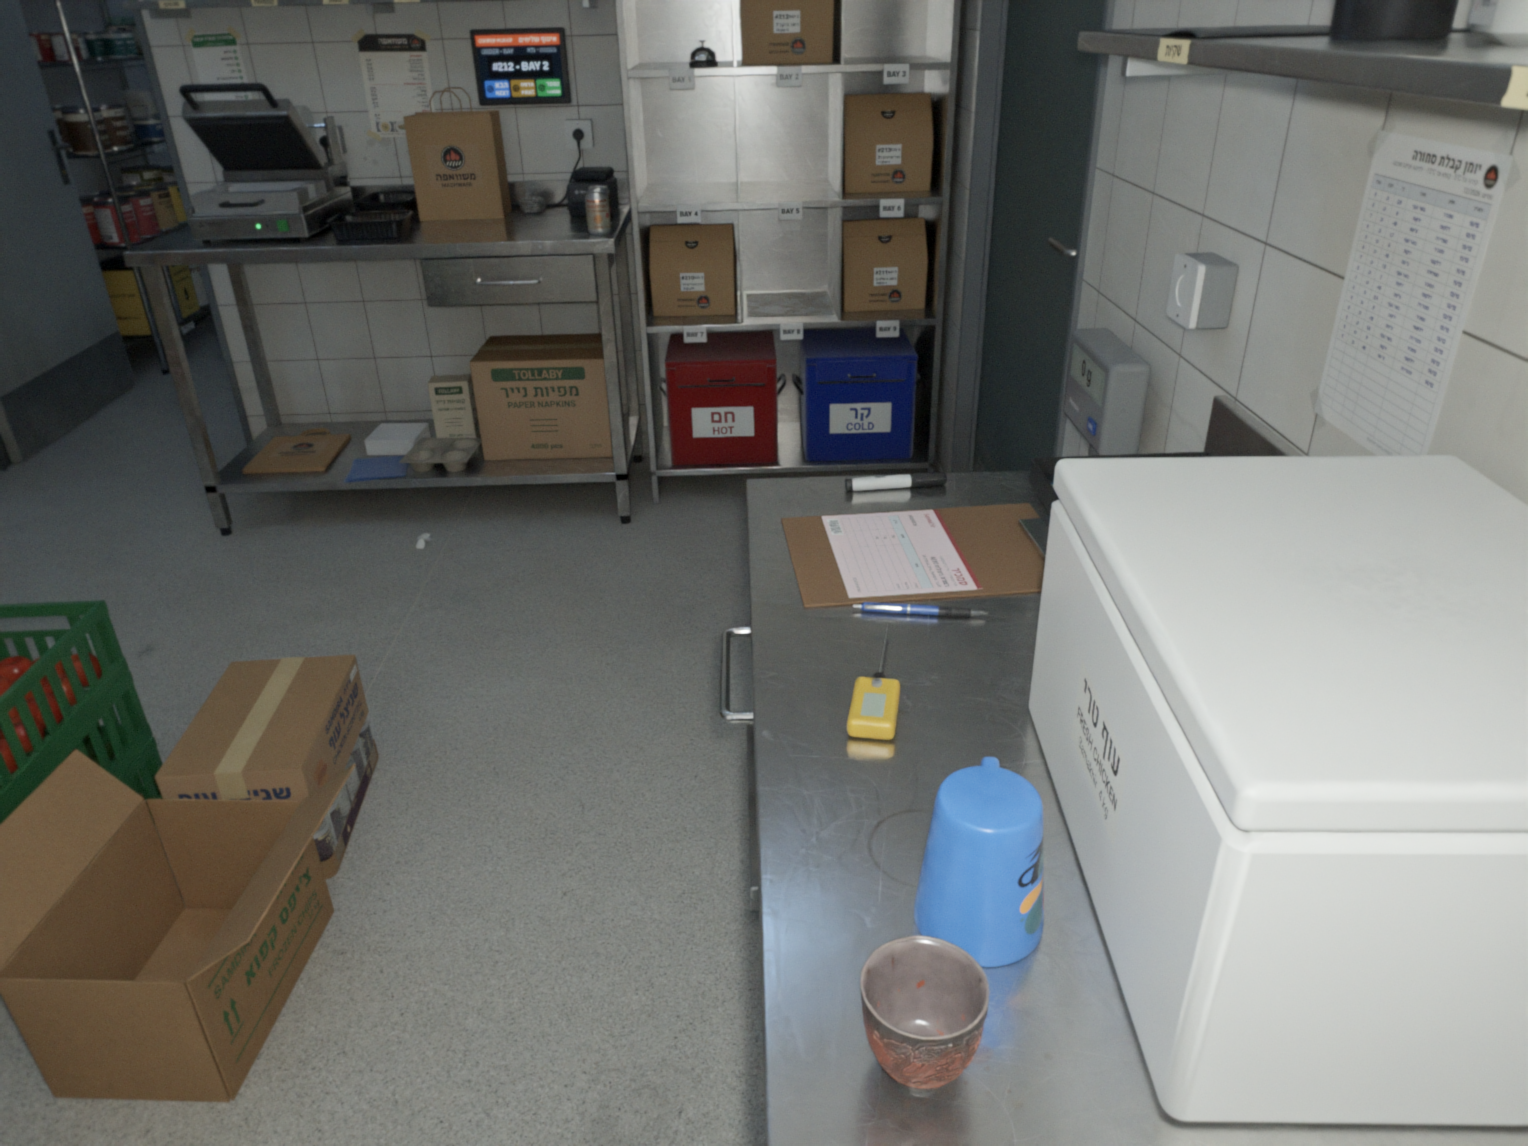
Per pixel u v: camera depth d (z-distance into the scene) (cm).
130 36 488.2
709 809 223.3
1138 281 175.3
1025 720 96.8
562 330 376.8
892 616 113.6
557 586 310.9
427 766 238.1
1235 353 141.6
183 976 186.9
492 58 331.9
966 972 64.5
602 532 342.2
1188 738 57.6
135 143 506.5
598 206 303.4
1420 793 50.3
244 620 297.5
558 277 307.7
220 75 336.3
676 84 300.4
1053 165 237.9
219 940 157.3
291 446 362.0
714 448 355.8
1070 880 79.1
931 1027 66.7
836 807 86.9
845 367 342.9
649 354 341.4
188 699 263.6
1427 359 101.8
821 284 370.2
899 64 299.4
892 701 96.4
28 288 414.6
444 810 224.8
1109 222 188.1
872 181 325.0
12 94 410.4
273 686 219.1
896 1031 59.7
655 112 343.4
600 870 208.2
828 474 380.1
